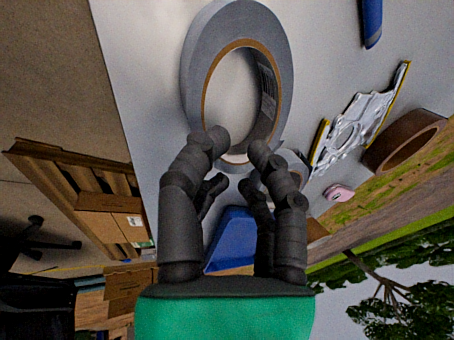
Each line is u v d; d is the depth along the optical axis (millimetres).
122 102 116
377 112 198
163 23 92
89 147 690
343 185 362
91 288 1967
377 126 214
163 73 109
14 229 930
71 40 447
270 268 99
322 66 137
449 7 130
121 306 1628
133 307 1668
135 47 96
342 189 338
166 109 128
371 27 118
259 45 88
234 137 169
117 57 97
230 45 85
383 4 115
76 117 592
